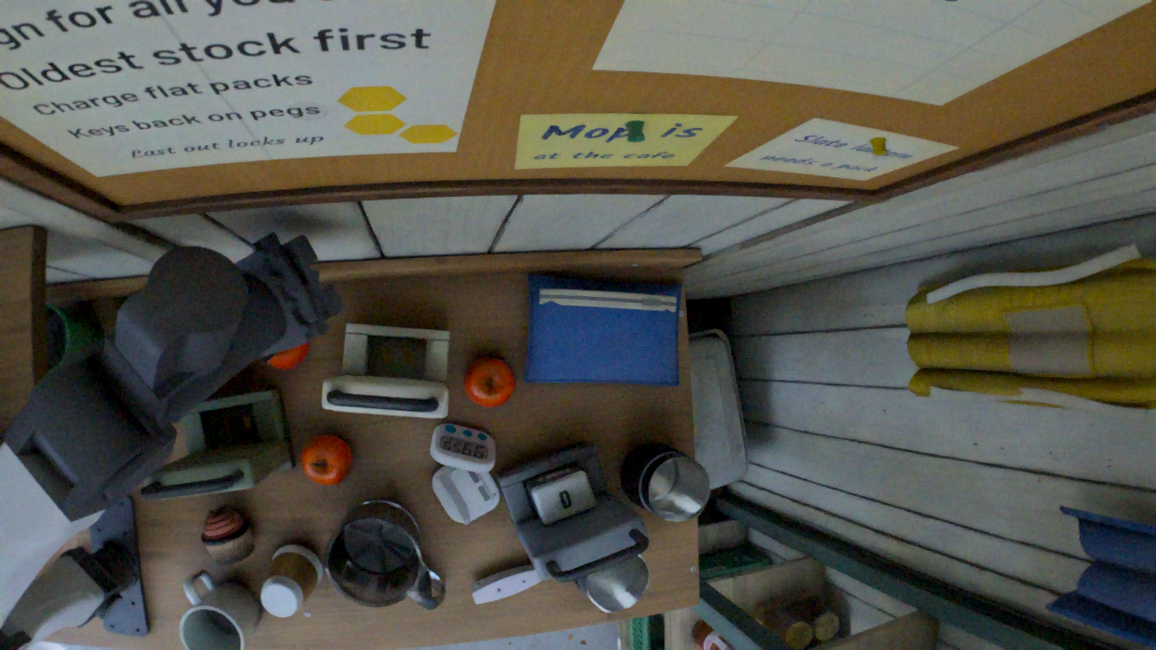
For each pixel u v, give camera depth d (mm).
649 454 715
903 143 295
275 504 675
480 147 290
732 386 1415
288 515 677
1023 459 750
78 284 575
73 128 185
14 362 324
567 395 759
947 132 275
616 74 215
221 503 659
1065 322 632
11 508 237
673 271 797
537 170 337
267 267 377
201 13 137
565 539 592
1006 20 154
